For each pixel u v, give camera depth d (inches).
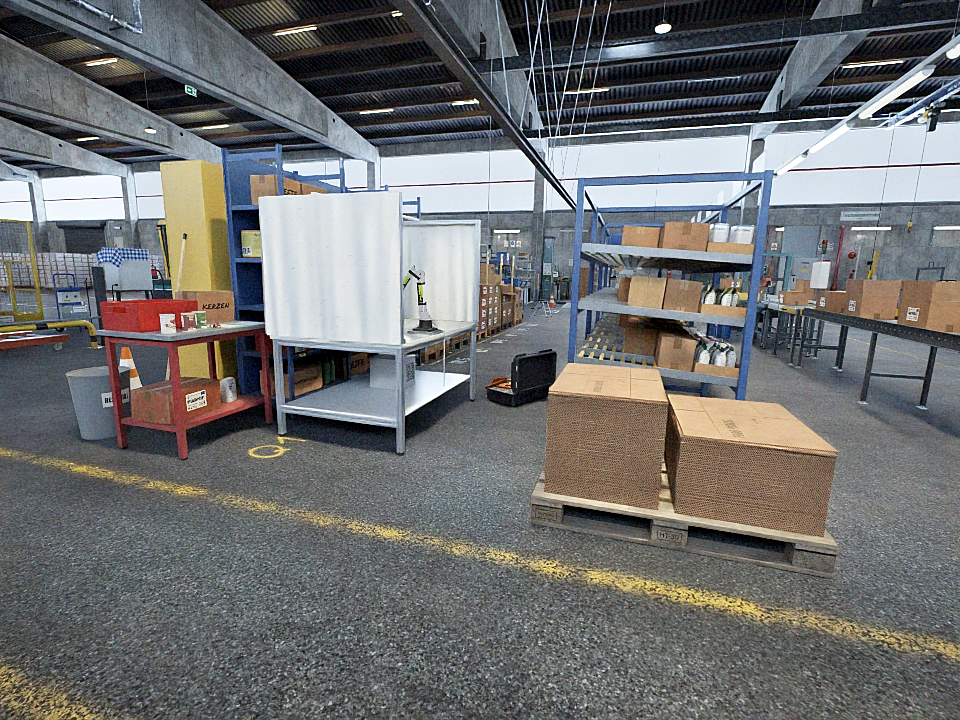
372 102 761.69
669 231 113.76
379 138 872.37
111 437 122.51
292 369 137.74
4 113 893.45
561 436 82.12
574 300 121.04
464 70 134.52
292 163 996.74
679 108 713.76
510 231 871.73
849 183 708.89
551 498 82.55
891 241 701.32
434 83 678.85
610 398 78.11
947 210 674.28
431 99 733.93
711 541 78.52
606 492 81.25
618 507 79.69
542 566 72.18
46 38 638.85
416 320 162.42
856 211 707.22
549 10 530.28
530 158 235.59
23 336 254.48
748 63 598.46
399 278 105.44
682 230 112.81
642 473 78.71
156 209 1135.59
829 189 717.76
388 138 869.63
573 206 398.32
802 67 532.70
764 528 73.94
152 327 108.87
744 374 111.64
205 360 150.51
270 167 149.34
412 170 918.81
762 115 597.62
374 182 924.39
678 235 113.25
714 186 764.39
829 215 718.40
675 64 610.03
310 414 121.13
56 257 793.04
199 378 123.52
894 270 566.67
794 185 730.67
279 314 117.40
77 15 428.53
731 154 749.63
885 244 704.16
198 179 139.38
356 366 177.15
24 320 327.73
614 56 429.77
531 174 850.39
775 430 78.80
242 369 143.28
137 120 814.59
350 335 111.63
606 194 816.98
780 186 736.53
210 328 116.44
